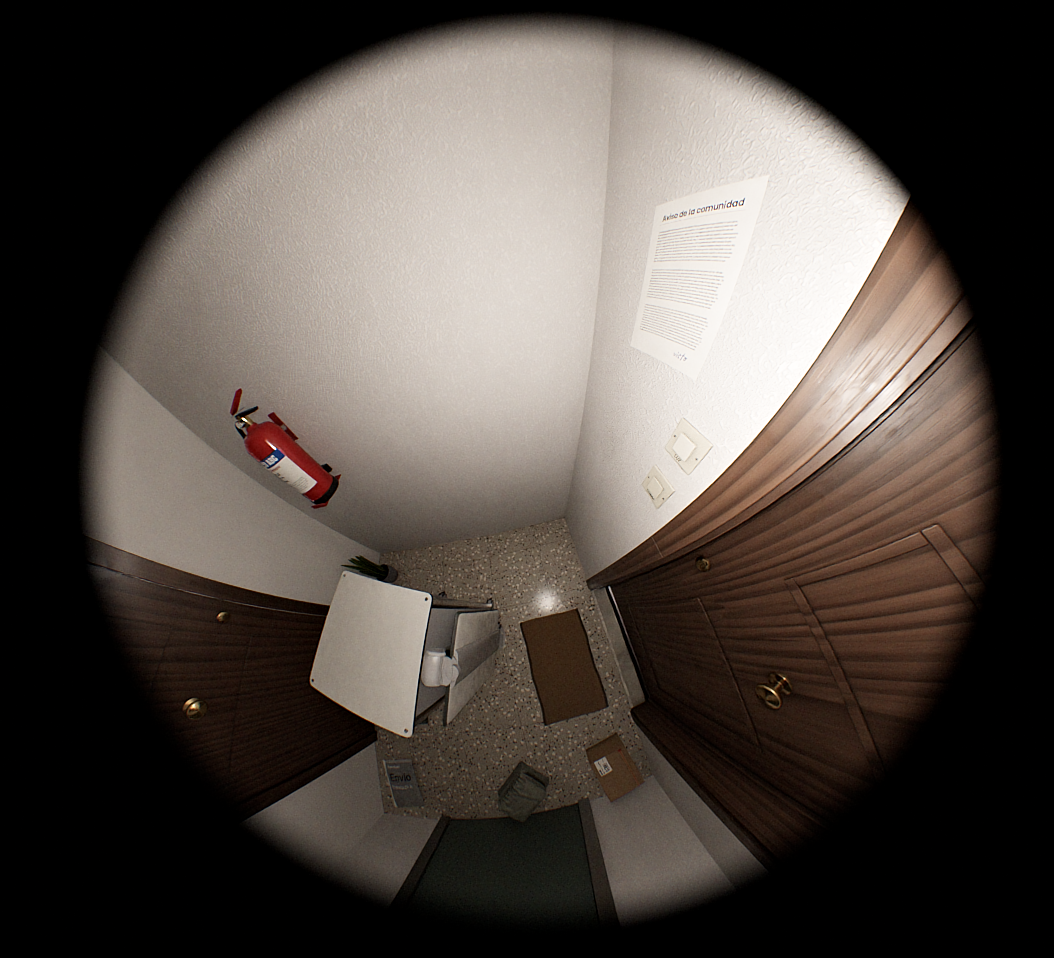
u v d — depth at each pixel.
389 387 0.472
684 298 0.205
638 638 0.832
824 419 0.087
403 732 0.212
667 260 0.194
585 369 0.611
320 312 0.243
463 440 0.722
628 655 0.881
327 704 0.365
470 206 0.199
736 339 0.161
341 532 0.969
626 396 0.459
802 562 0.172
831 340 0.059
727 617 0.327
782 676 0.147
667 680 0.554
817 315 0.064
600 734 0.580
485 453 0.808
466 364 0.503
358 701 0.237
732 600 0.320
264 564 0.415
